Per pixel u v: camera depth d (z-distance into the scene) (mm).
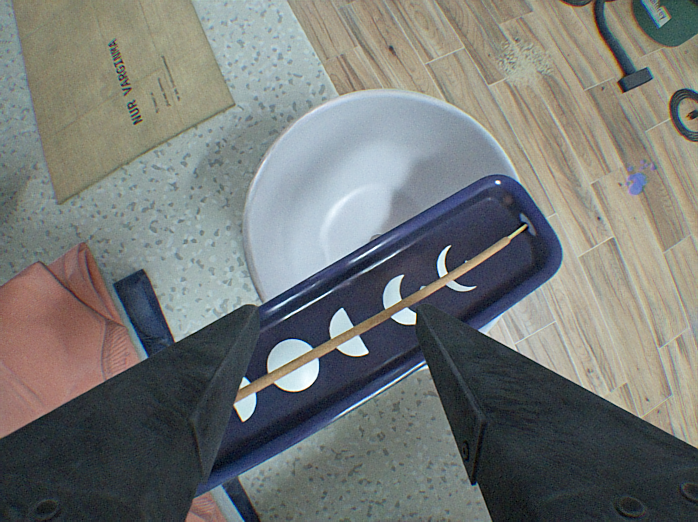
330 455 380
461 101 1308
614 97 1292
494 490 74
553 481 60
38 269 291
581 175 1285
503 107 1303
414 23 1325
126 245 395
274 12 401
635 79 1255
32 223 401
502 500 69
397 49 1322
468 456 88
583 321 1265
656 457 62
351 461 379
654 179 1275
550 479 61
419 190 366
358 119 292
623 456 64
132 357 319
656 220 1269
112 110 397
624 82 1257
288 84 397
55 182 397
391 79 1319
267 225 298
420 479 376
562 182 1286
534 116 1298
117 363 311
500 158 251
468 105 1307
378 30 1328
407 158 349
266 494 381
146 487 60
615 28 1302
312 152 311
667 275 1260
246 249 250
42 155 404
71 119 399
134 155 394
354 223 375
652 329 1254
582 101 1295
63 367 309
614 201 1278
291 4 1342
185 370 100
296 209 348
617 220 1275
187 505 74
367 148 343
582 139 1290
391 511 376
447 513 374
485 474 80
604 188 1281
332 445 381
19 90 409
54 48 404
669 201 1270
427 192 363
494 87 1307
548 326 1269
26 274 288
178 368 101
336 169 354
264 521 379
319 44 1332
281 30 399
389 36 1325
